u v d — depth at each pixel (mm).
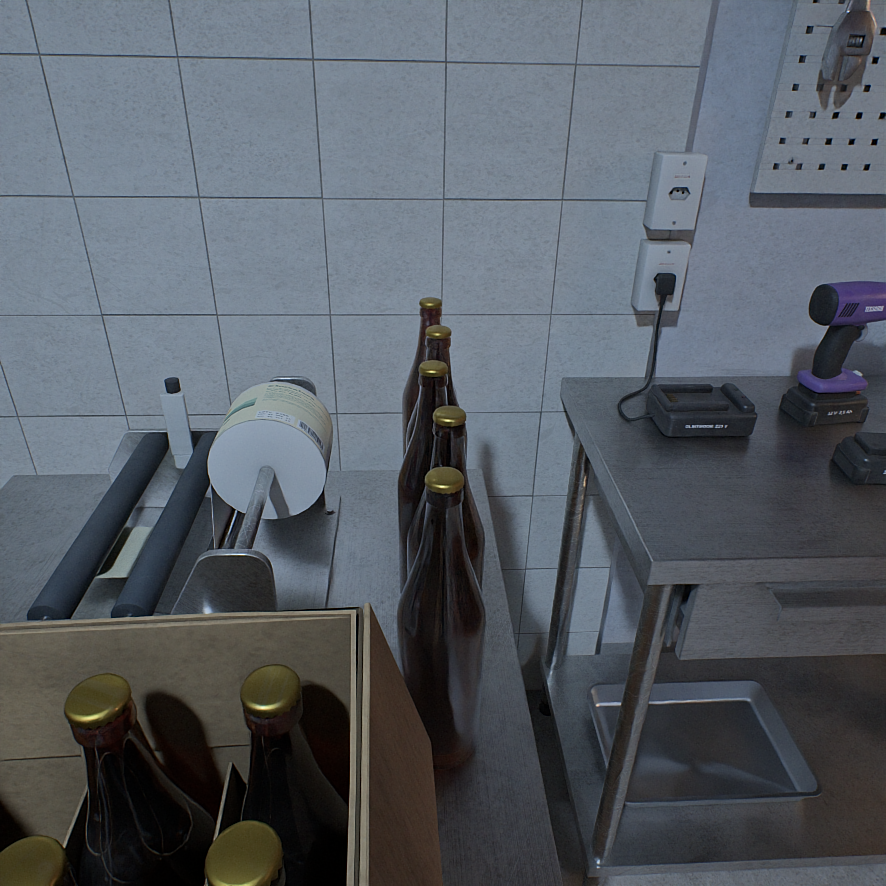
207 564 558
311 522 912
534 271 1210
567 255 1198
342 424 1342
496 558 866
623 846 1251
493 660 722
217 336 1239
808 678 1596
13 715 374
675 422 1083
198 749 405
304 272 1190
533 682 1737
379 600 797
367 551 874
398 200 1138
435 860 350
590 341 1281
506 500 1452
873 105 1073
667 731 1462
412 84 1054
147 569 640
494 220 1162
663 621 933
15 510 938
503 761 620
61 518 924
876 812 1315
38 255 1152
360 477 1024
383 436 1360
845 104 1070
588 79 1063
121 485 760
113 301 1198
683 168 1092
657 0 1016
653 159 1123
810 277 1241
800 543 871
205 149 1085
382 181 1122
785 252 1216
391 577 832
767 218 1184
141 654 360
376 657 344
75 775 407
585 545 1524
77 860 381
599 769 1385
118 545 837
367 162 1106
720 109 1094
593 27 1029
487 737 641
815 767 1396
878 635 939
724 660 1639
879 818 1305
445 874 534
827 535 886
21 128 1057
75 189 1104
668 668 1615
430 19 1013
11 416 1297
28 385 1268
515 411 1347
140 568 641
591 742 1438
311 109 1064
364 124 1078
